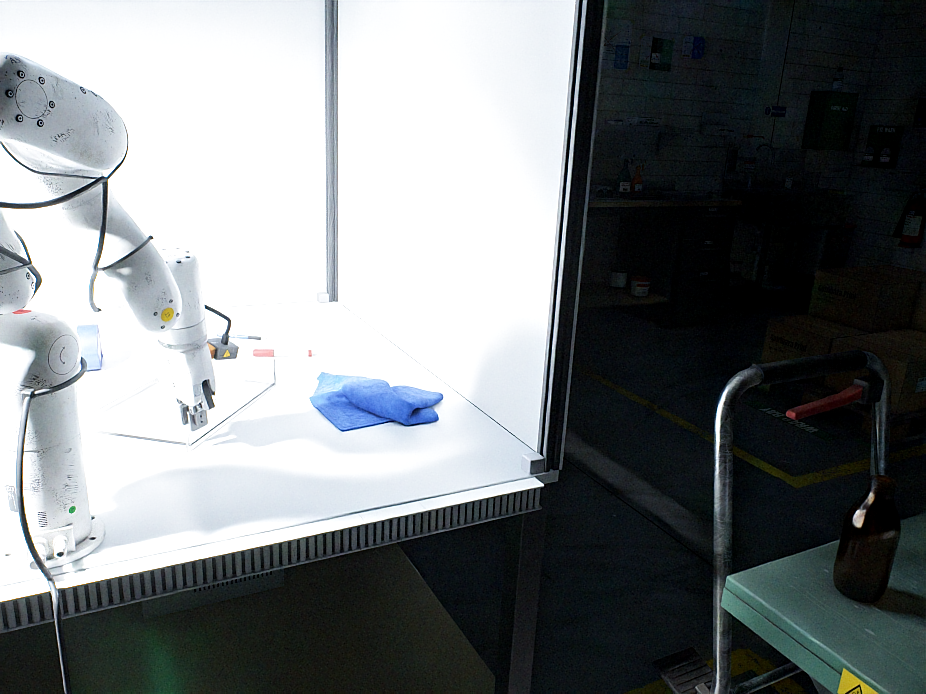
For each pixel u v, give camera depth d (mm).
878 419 1242
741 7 5407
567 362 1176
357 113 1951
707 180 5736
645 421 3457
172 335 1104
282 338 1867
